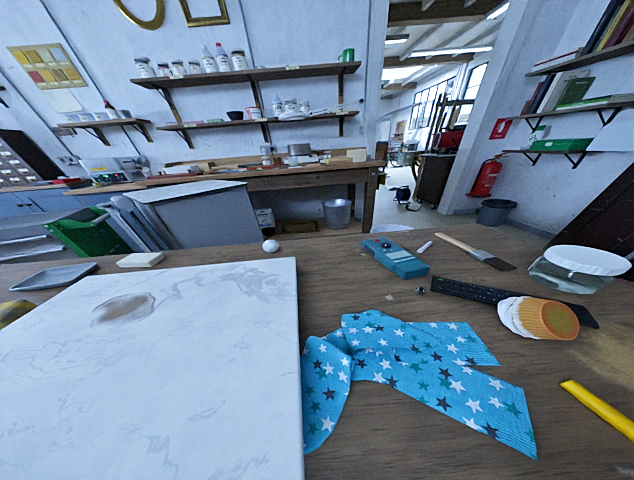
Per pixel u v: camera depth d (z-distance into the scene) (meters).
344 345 0.265
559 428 0.178
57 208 1.659
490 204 1.874
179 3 1.205
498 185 2.047
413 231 0.575
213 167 1.646
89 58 1.346
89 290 0.368
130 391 0.201
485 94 1.666
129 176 1.583
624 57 1.179
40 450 0.165
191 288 0.350
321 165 1.308
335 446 0.179
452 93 5.106
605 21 1.105
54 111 1.517
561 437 0.173
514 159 1.860
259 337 0.248
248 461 0.150
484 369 0.227
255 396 0.189
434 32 3.276
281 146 1.776
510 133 1.826
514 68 1.523
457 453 0.169
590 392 0.192
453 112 2.178
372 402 0.207
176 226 0.844
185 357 0.231
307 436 0.185
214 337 0.253
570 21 1.373
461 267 0.404
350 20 1.309
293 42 1.358
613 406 0.189
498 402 0.197
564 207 1.554
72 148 1.684
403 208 2.719
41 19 1.225
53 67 1.355
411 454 0.171
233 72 1.286
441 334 0.269
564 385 0.202
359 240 0.549
